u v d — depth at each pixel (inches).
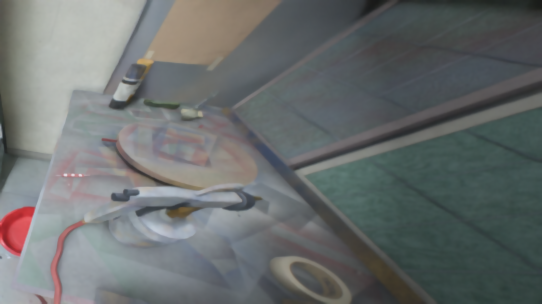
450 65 15.17
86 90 39.07
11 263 41.08
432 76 15.75
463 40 15.03
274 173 22.82
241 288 13.77
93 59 33.41
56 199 18.90
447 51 15.51
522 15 13.29
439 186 13.87
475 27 14.75
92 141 26.22
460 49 15.01
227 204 9.31
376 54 19.18
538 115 11.79
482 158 12.85
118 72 33.89
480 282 11.66
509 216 11.55
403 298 13.41
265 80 30.35
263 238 16.66
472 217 12.50
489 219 12.03
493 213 11.98
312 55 24.33
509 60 13.13
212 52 28.42
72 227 15.41
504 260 11.30
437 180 14.01
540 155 11.39
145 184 20.79
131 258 15.03
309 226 17.70
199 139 24.22
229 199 8.99
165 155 21.62
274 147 24.74
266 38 25.86
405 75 17.04
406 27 17.98
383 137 17.28
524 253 10.92
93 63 34.02
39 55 34.68
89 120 30.31
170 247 15.78
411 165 15.20
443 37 15.92
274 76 29.62
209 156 21.78
